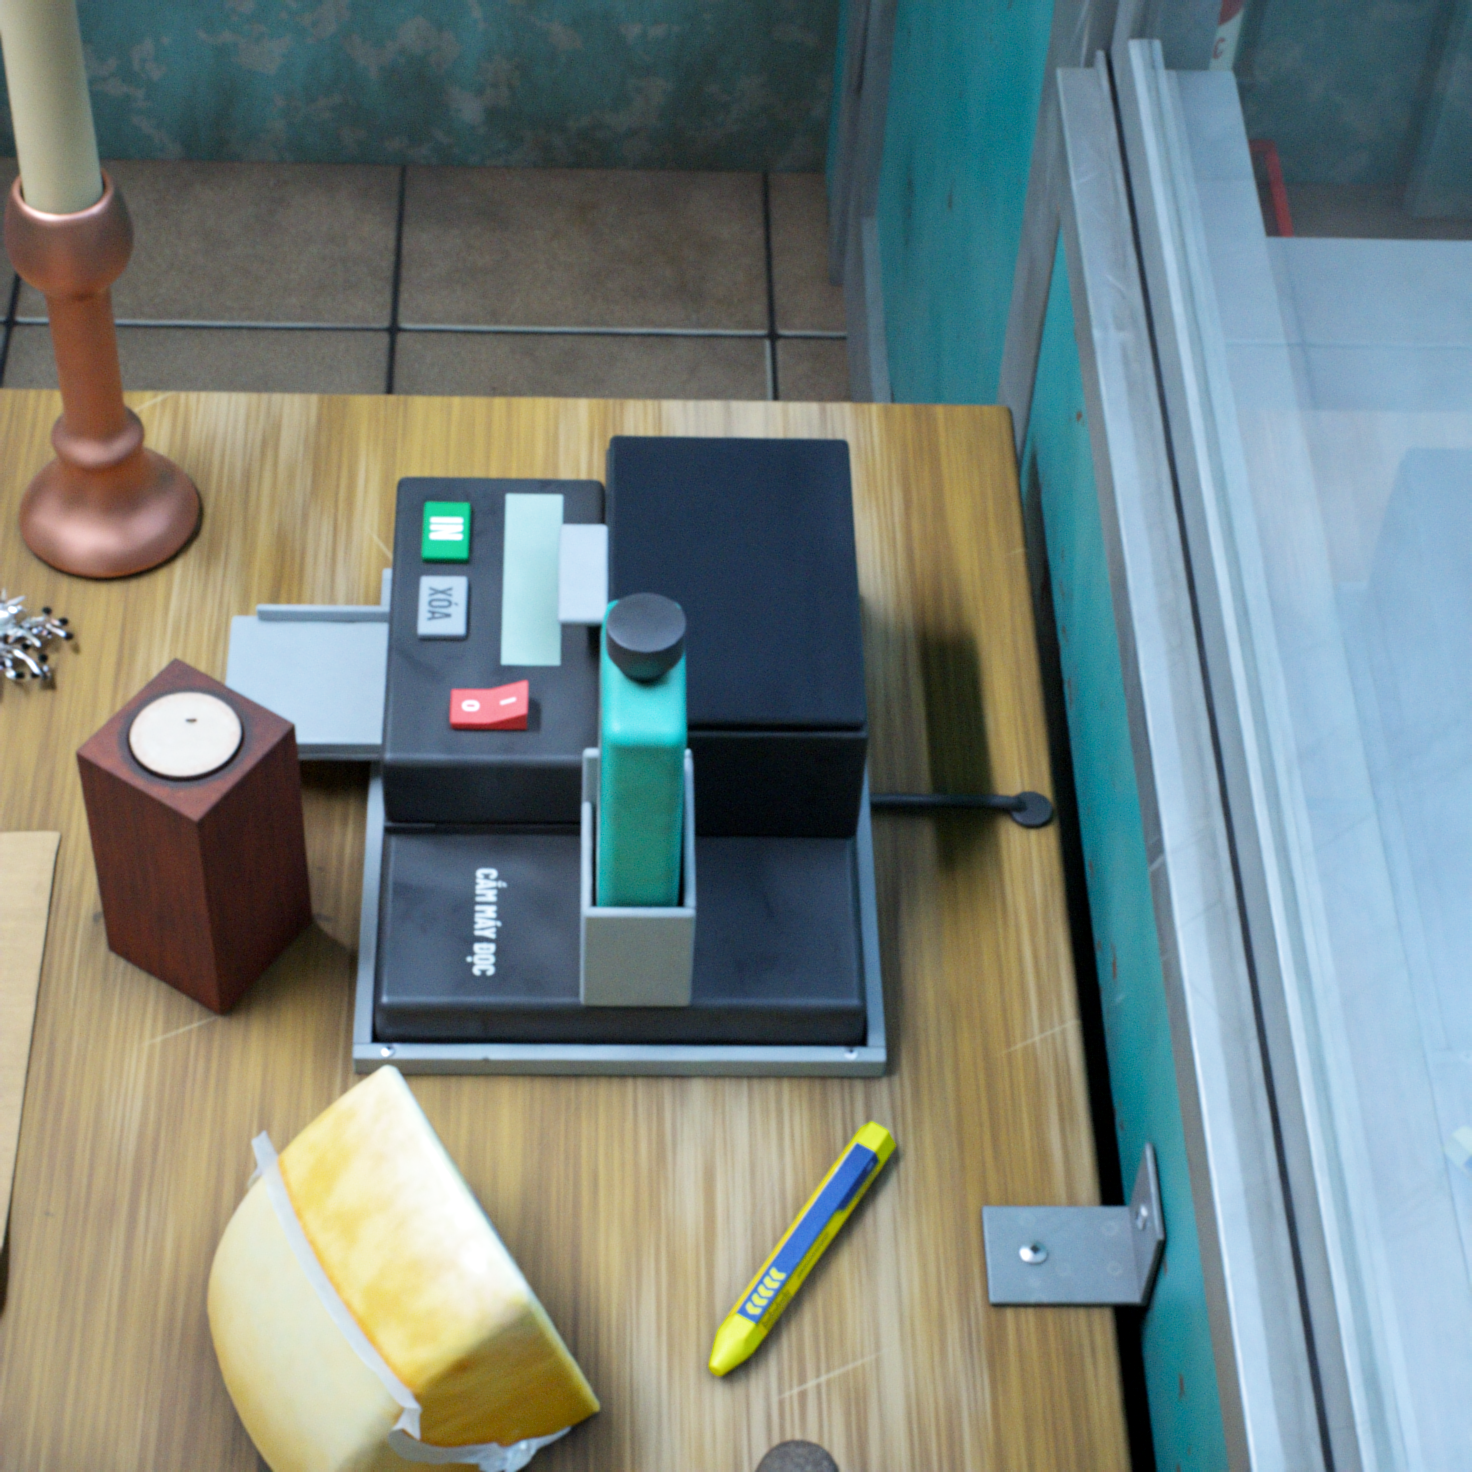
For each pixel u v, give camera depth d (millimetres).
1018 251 1582
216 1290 1104
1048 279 1419
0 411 1413
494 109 2658
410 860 1223
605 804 1107
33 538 1353
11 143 2673
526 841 1232
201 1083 1192
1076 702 1333
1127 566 1149
